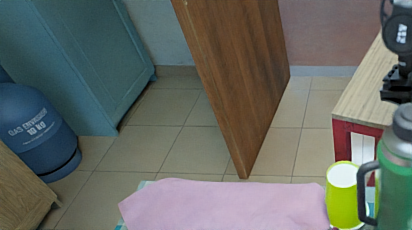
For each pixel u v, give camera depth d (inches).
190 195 29.32
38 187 60.32
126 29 79.58
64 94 70.40
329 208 26.08
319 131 77.06
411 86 22.56
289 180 68.32
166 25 82.93
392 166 18.98
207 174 70.02
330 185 24.41
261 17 68.34
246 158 66.90
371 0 118.01
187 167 71.44
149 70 87.54
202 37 48.67
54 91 70.00
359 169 19.88
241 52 61.01
